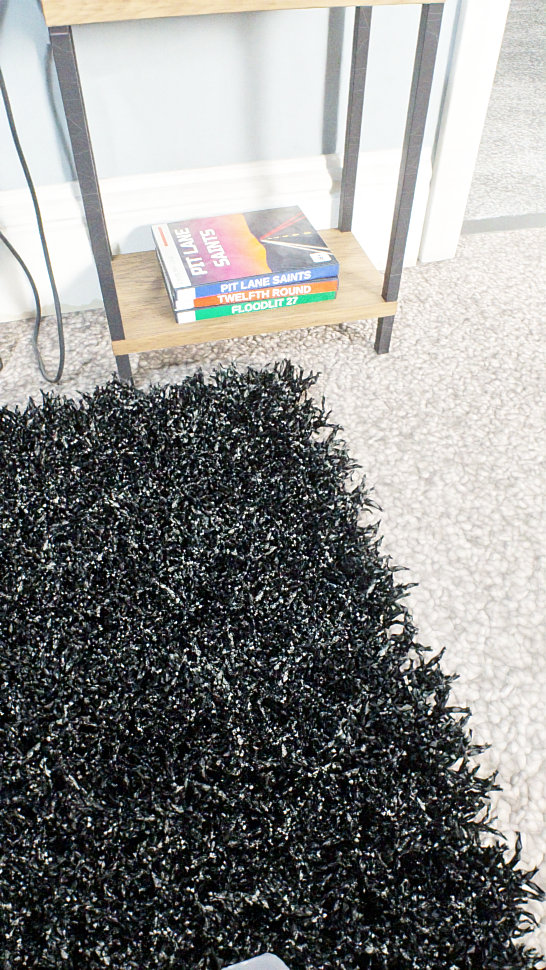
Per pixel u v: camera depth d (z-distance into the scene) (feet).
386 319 2.333
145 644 1.574
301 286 2.196
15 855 1.227
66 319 2.595
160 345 2.181
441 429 2.195
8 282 2.469
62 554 1.729
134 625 1.600
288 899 1.205
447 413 2.246
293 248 2.253
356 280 2.366
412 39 2.224
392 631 1.707
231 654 1.511
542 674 1.627
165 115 2.227
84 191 1.752
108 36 2.007
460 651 1.669
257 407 2.097
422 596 1.776
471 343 2.503
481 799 1.433
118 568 1.671
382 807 1.304
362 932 1.166
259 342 2.498
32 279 2.468
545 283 2.785
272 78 2.218
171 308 2.248
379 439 2.163
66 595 1.662
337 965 1.132
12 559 1.676
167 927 1.171
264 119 2.316
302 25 2.115
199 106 2.231
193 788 1.337
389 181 2.542
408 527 1.928
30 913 1.170
